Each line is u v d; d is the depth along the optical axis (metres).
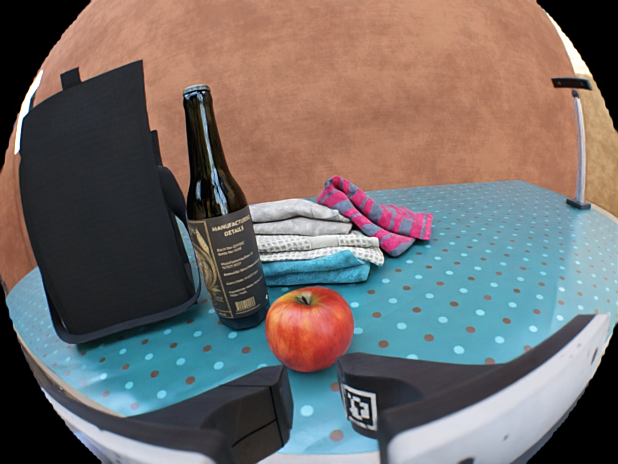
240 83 0.917
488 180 0.981
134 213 0.238
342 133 0.966
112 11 0.745
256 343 0.222
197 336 0.236
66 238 0.199
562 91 0.772
